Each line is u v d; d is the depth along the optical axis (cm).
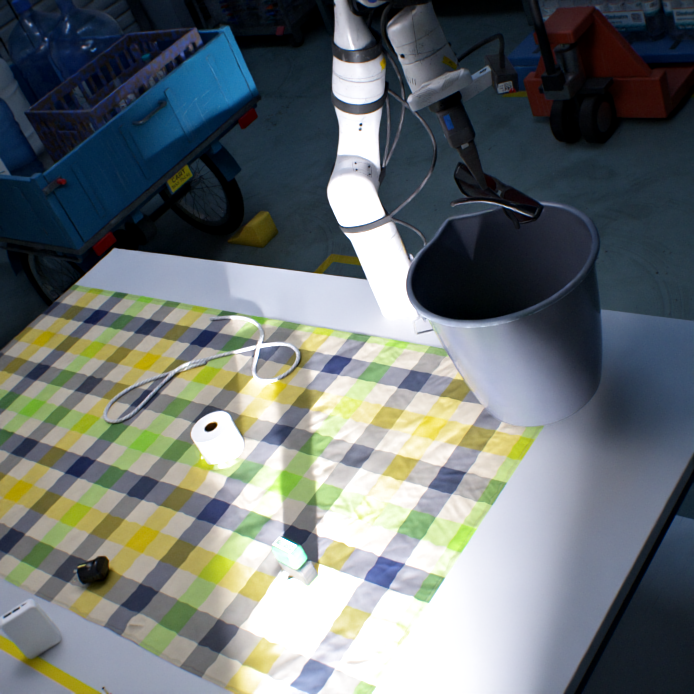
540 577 149.3
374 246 199.0
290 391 203.3
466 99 147.9
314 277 232.3
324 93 493.5
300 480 182.7
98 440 213.5
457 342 160.4
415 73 144.2
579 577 146.9
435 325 162.0
